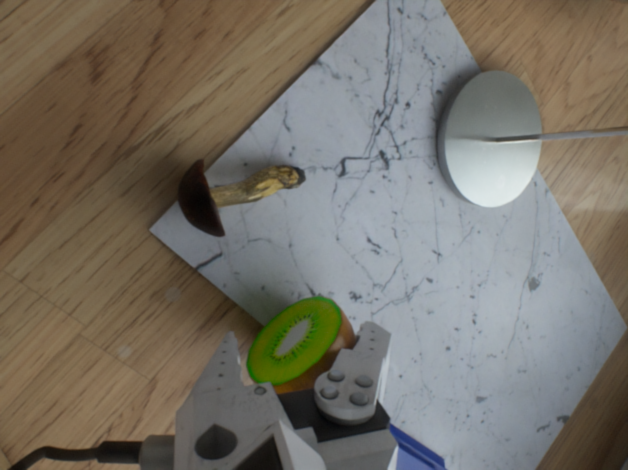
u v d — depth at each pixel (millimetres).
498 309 296
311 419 131
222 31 193
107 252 186
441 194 259
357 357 154
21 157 167
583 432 372
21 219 170
